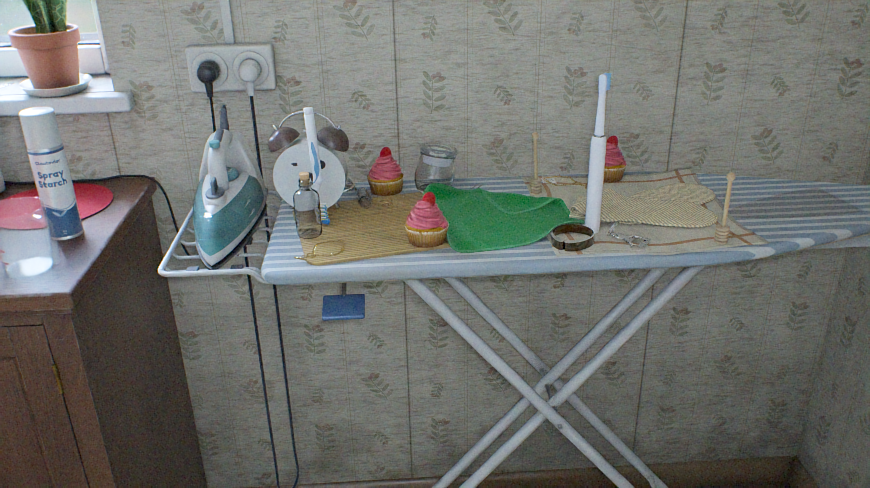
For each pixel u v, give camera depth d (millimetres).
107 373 1222
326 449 1793
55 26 1371
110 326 1243
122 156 1459
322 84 1423
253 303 1498
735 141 1523
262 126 1450
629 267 1129
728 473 1886
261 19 1366
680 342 1725
